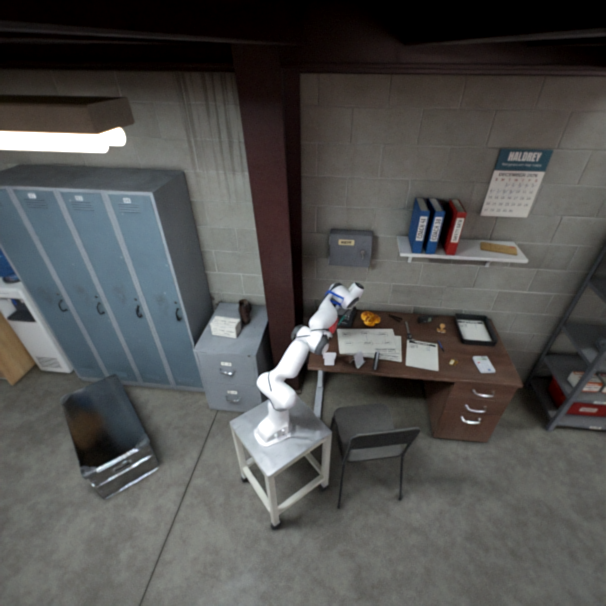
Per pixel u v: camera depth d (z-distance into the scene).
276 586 2.012
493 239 2.440
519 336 2.922
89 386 2.760
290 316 2.502
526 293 2.668
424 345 2.578
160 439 2.772
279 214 1.950
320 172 2.300
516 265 2.537
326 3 1.776
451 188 2.265
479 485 2.481
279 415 1.900
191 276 2.633
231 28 0.841
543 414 2.967
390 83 1.964
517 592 1.989
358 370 2.378
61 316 2.753
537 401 3.077
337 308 2.257
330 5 1.779
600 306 2.663
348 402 3.067
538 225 2.344
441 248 2.343
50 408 3.008
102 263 2.388
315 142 2.197
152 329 2.722
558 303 2.689
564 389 2.660
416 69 1.905
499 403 2.432
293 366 1.793
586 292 2.605
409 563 2.103
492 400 2.422
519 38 0.530
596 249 2.398
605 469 2.576
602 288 2.404
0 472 2.552
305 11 1.804
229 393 2.841
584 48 1.765
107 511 2.339
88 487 2.467
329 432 2.027
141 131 2.275
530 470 2.570
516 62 1.829
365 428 2.323
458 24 1.082
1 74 2.168
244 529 2.252
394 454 2.188
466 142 2.095
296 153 2.234
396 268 2.667
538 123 1.994
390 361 2.448
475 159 2.145
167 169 2.410
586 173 2.121
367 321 2.756
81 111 0.625
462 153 2.133
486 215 2.335
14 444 2.733
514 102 1.948
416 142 2.129
